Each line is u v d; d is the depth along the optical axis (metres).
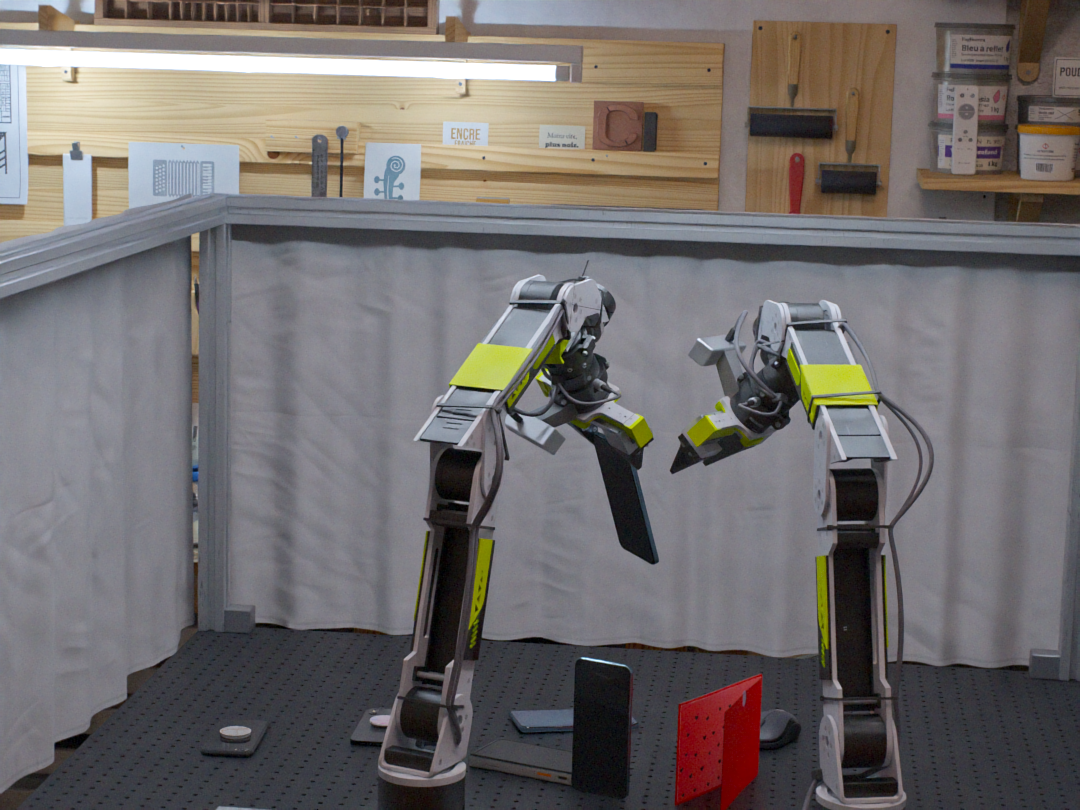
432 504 2.526
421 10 4.340
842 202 4.304
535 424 2.707
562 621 3.513
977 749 3.050
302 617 3.546
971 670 3.428
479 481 2.503
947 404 3.385
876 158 4.283
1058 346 3.364
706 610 3.490
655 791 2.848
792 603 3.465
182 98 4.412
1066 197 4.284
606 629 3.508
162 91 4.415
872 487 2.477
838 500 2.469
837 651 2.501
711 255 3.402
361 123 4.379
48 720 2.874
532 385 3.470
